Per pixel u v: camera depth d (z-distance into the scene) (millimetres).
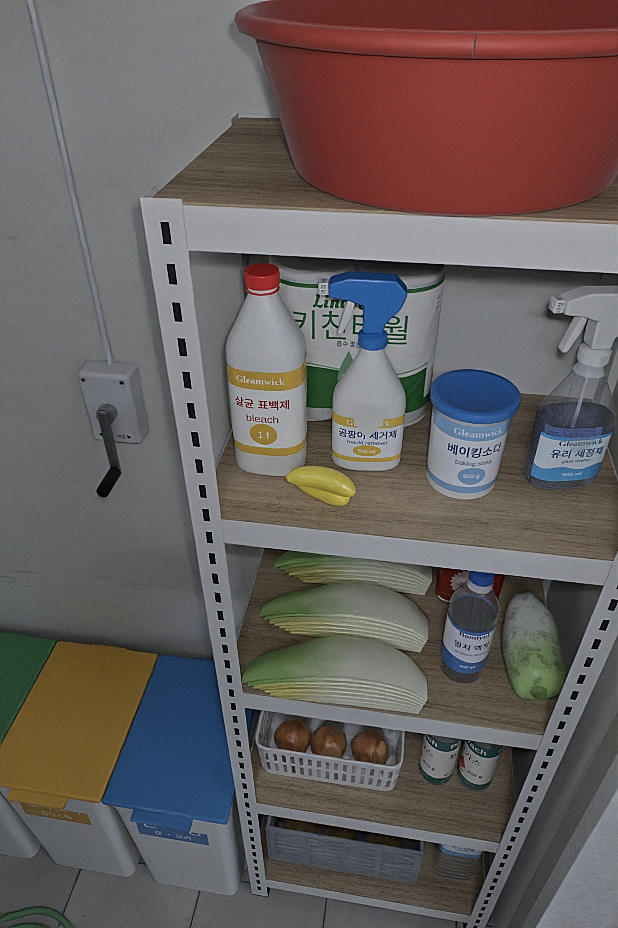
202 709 1447
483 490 824
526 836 1276
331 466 884
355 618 1068
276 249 586
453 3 721
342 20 702
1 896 1572
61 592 1547
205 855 1414
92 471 1286
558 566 766
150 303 1039
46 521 1399
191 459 751
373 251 573
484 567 786
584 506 818
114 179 927
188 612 1516
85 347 1110
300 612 1083
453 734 1016
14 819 1507
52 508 1371
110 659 1549
